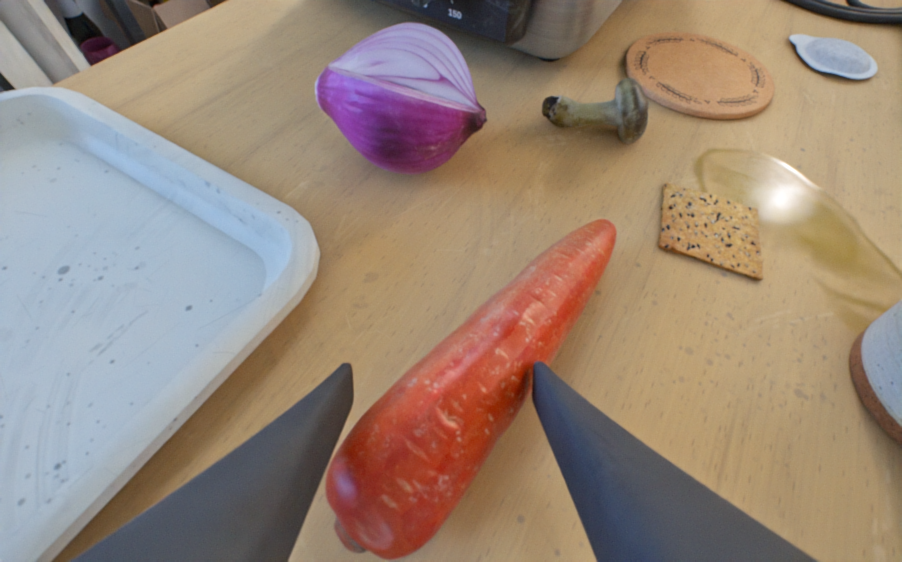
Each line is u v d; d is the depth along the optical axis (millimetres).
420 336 178
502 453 154
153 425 135
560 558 136
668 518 68
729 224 217
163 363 164
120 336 170
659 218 221
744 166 246
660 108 275
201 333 172
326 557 134
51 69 579
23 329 170
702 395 169
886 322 164
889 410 157
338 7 334
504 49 309
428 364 133
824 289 200
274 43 301
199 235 200
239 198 191
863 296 198
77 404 154
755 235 213
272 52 295
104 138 223
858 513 147
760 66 299
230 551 62
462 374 128
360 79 179
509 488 147
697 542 63
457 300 189
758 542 63
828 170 248
